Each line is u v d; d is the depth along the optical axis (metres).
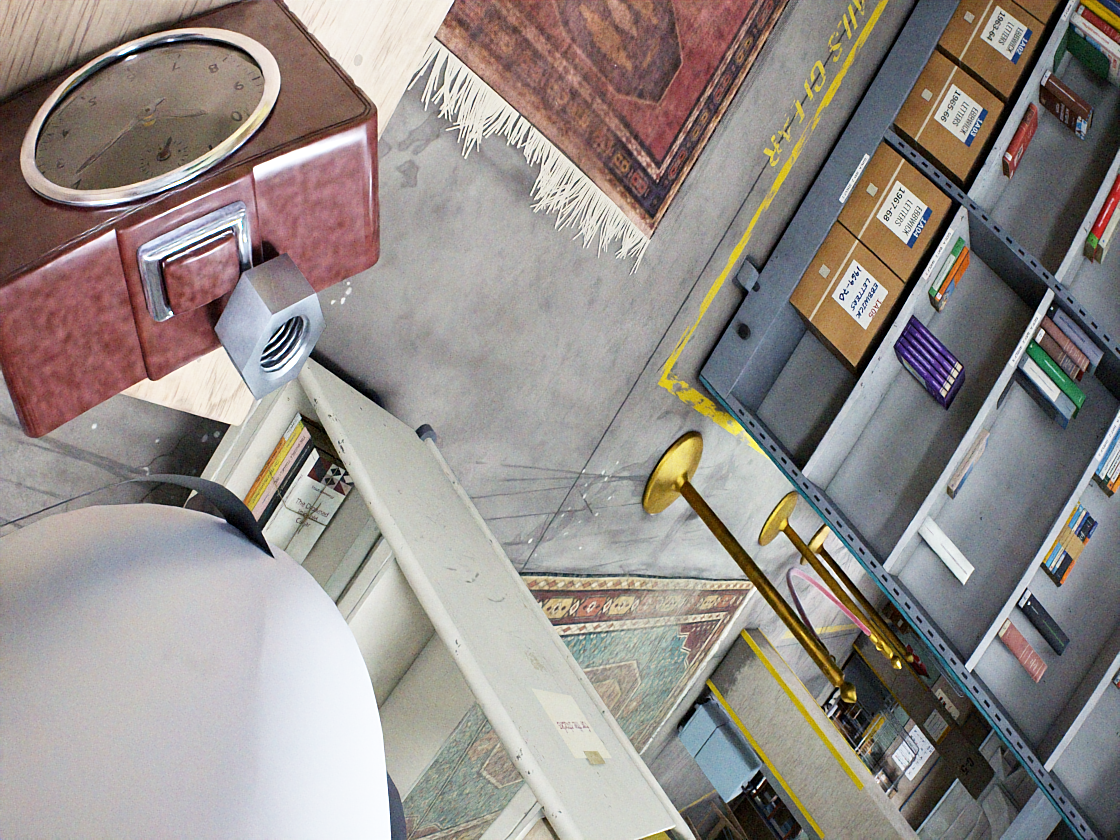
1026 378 2.089
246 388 0.398
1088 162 2.202
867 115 2.398
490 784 3.490
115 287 0.203
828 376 2.686
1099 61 2.027
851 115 2.454
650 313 2.267
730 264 2.427
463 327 1.771
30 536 0.058
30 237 0.189
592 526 2.753
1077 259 2.065
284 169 0.224
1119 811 1.913
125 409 1.268
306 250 0.245
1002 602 2.248
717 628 4.663
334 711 0.058
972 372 2.393
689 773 6.882
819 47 2.114
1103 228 1.977
